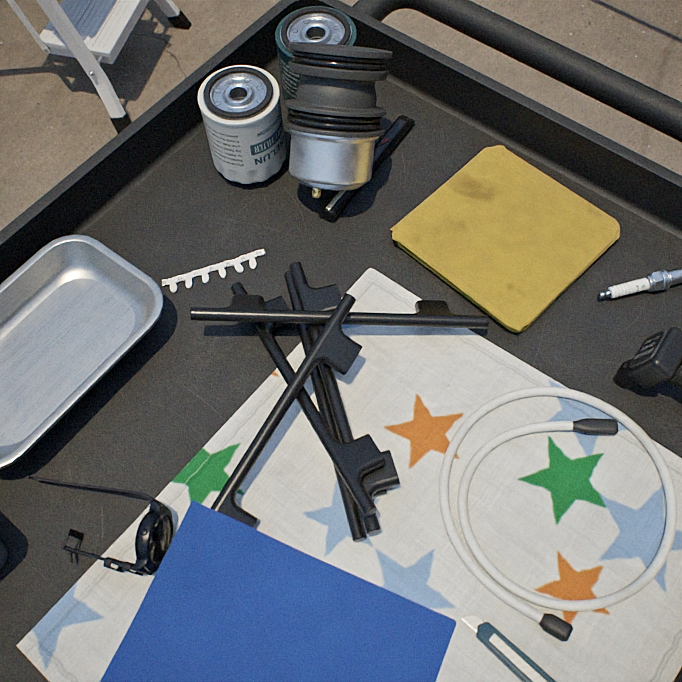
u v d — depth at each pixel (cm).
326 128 68.1
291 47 67.7
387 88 84.1
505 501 62.1
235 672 56.5
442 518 61.6
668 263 72.6
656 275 70.0
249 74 72.6
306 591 59.1
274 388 67.3
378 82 84.5
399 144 80.3
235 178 76.6
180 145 80.8
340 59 65.9
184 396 67.3
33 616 58.8
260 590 59.2
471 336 69.3
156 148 78.7
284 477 63.5
